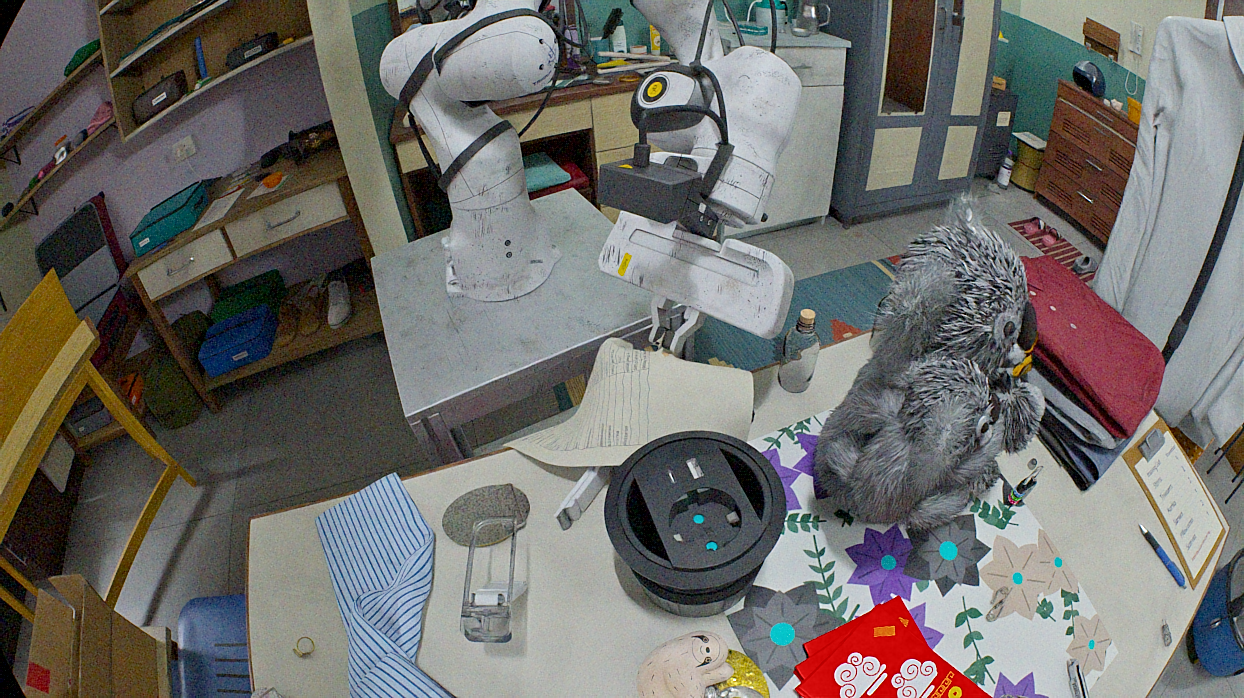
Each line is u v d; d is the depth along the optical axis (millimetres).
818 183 2072
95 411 1257
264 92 1404
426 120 580
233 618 557
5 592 353
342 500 492
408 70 534
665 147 544
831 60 1699
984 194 2546
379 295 772
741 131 461
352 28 981
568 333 680
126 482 1284
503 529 466
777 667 359
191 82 1198
